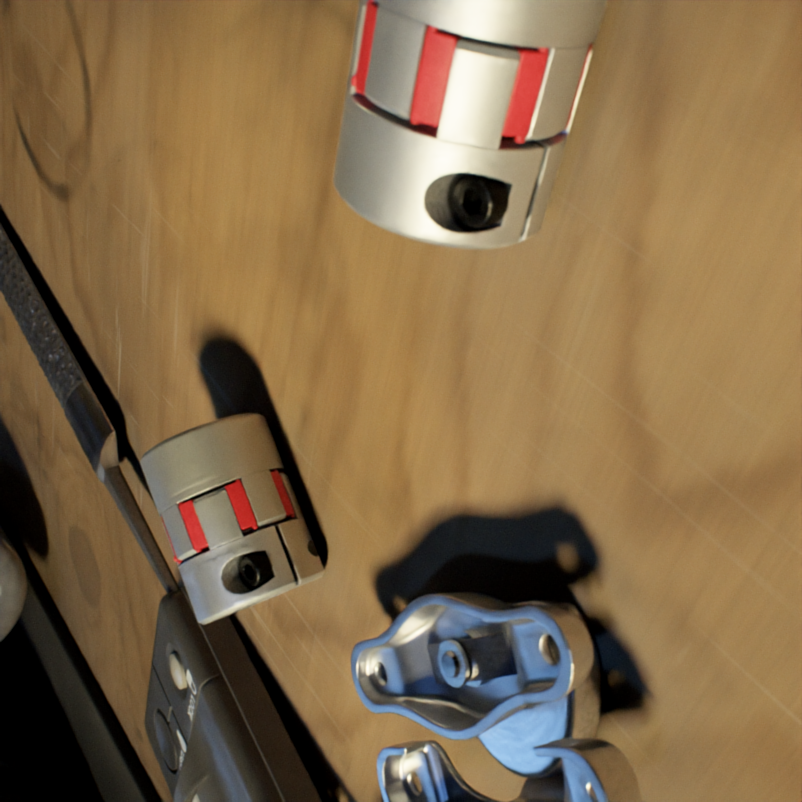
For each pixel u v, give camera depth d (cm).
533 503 15.6
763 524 12.1
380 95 11.4
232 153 20.7
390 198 11.9
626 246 12.8
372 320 18.0
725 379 12.1
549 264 14.0
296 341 20.4
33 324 32.4
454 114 11.1
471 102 11.0
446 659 16.1
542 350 14.6
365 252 17.6
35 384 37.4
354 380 19.0
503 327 15.1
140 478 30.3
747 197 11.2
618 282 13.1
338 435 20.0
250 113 19.7
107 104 25.4
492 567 16.8
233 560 20.1
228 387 23.6
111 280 28.2
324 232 18.5
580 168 13.1
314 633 23.1
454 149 11.4
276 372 21.5
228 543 20.0
